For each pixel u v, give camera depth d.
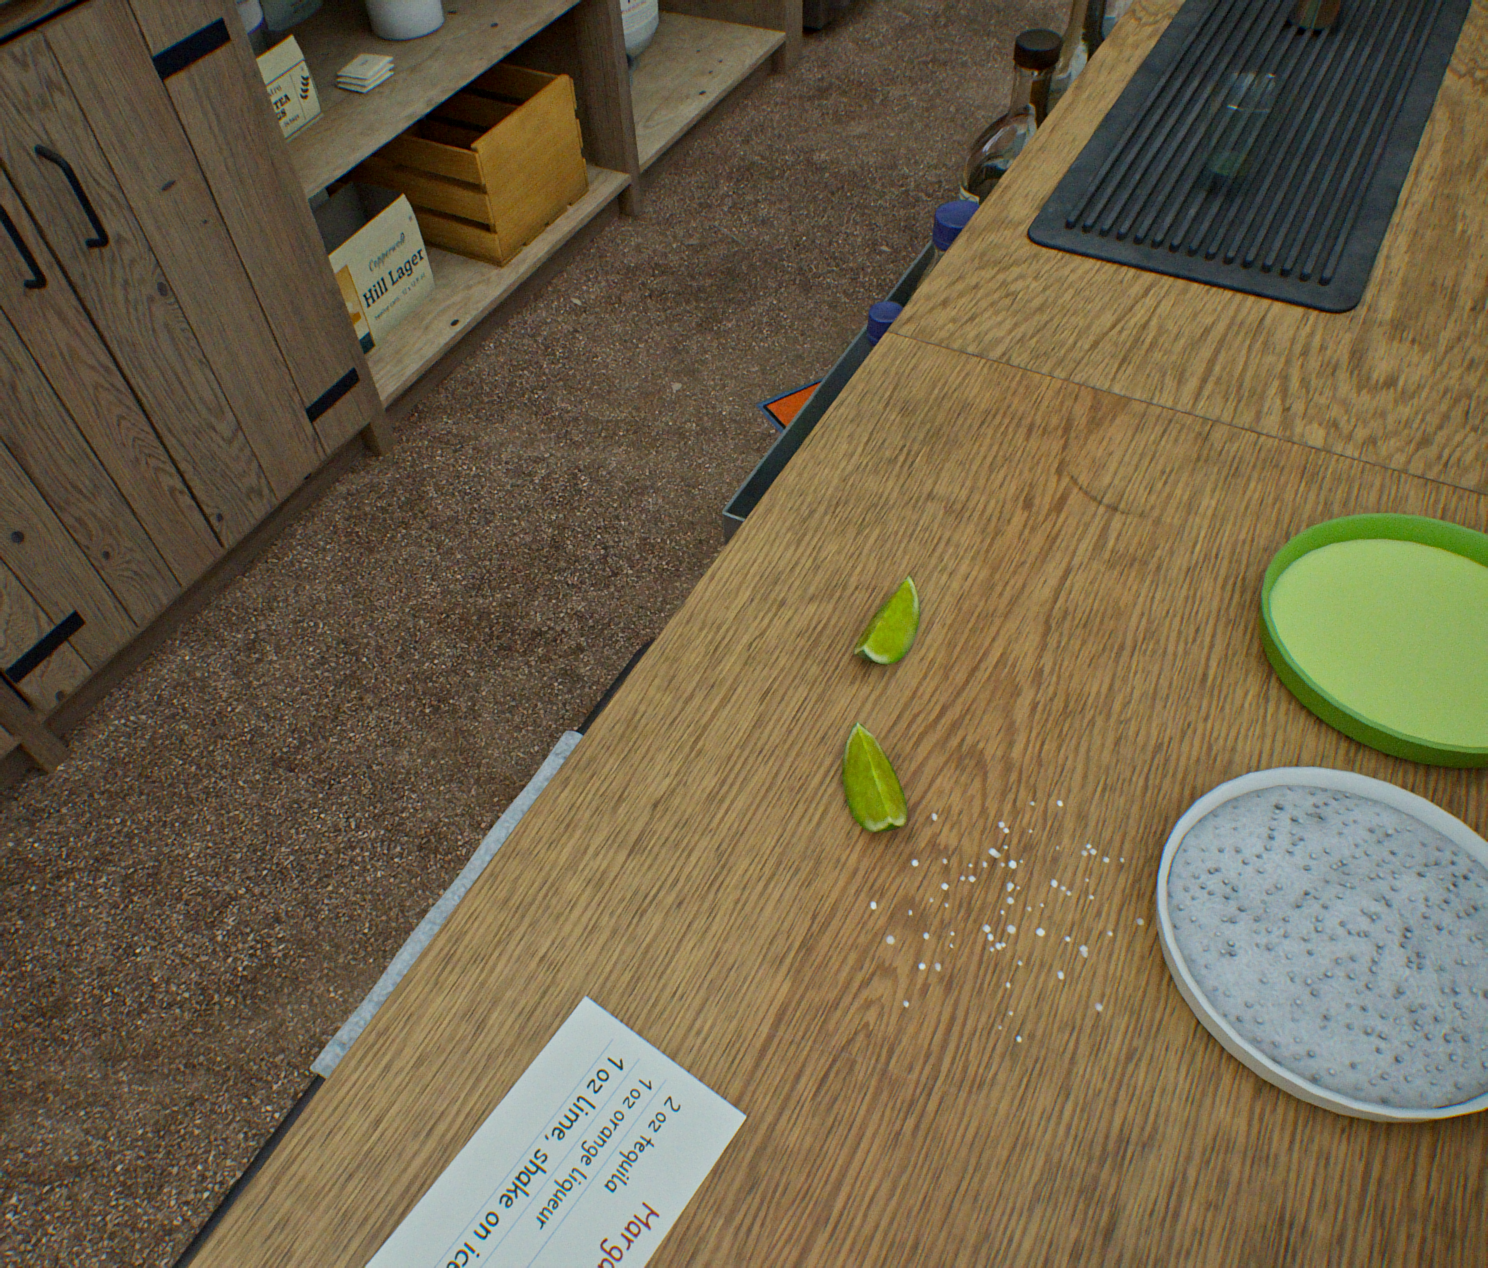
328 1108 0.418
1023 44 0.868
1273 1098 0.398
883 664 0.529
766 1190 0.390
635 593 1.785
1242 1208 0.377
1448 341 0.644
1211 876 0.433
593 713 0.607
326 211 2.030
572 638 1.736
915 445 0.621
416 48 1.952
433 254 2.251
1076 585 0.550
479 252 2.203
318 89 1.880
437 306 2.138
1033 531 0.575
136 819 1.584
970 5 3.007
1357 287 0.674
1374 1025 0.390
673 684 0.530
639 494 1.925
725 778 0.496
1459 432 0.598
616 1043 0.424
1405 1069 0.384
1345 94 0.802
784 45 2.785
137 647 1.747
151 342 1.513
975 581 0.557
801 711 0.515
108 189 1.386
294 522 1.940
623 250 2.394
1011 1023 0.420
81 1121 1.325
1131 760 0.487
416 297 2.128
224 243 1.558
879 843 0.471
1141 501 0.583
